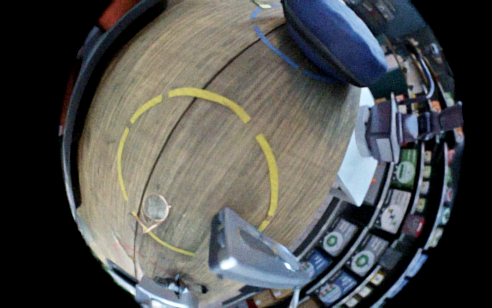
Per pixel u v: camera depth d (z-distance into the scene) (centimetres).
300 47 11.3
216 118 9.5
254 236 8.1
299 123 11.8
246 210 10.0
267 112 10.8
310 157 12.1
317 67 13.0
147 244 6.0
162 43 7.4
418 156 48.0
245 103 10.2
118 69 5.2
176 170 8.4
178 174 8.4
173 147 8.4
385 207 58.2
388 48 95.9
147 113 7.5
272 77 11.0
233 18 9.8
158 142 7.9
